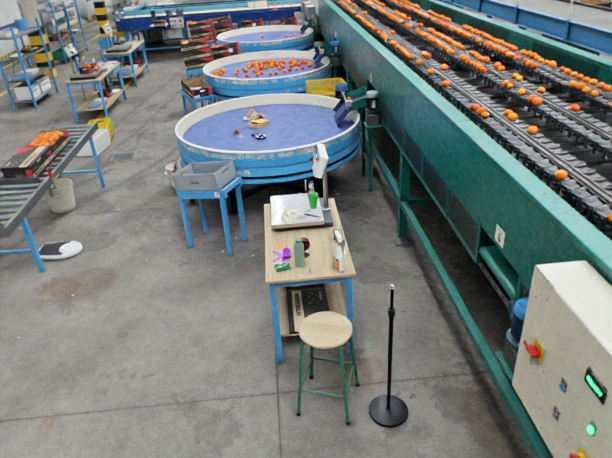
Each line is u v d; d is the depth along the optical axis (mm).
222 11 13961
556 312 1799
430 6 8700
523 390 2118
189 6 14771
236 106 6745
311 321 3224
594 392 1604
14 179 5254
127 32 14972
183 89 8111
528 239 2386
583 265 1907
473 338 3232
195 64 9460
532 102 3772
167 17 13458
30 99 10384
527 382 2075
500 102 4498
